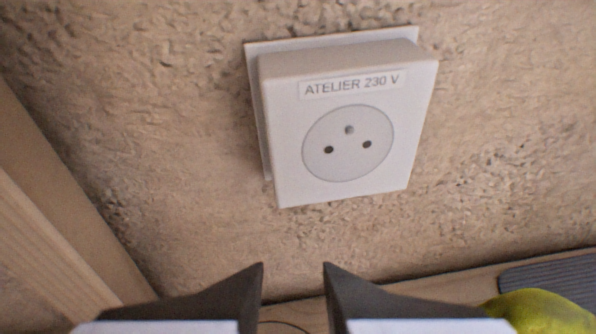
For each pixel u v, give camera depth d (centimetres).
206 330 7.0
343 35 15.9
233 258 29.6
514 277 32.9
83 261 18.2
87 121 18.9
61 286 19.0
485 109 23.2
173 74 16.4
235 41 15.8
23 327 30.9
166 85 16.9
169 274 29.9
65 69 16.6
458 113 21.6
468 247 33.3
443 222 31.2
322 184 17.8
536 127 24.3
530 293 25.3
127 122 19.1
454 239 32.1
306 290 33.8
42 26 15.3
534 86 22.4
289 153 16.0
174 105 17.7
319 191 18.2
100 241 20.2
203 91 17.3
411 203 27.6
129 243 27.1
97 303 20.8
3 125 13.9
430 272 35.6
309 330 30.4
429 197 28.0
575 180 29.3
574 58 21.1
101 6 14.5
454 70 19.0
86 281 19.1
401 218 29.9
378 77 13.9
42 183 15.8
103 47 15.8
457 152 24.7
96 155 20.9
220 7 14.7
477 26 17.4
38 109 17.9
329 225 29.0
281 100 13.9
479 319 7.7
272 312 31.9
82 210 18.8
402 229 30.6
